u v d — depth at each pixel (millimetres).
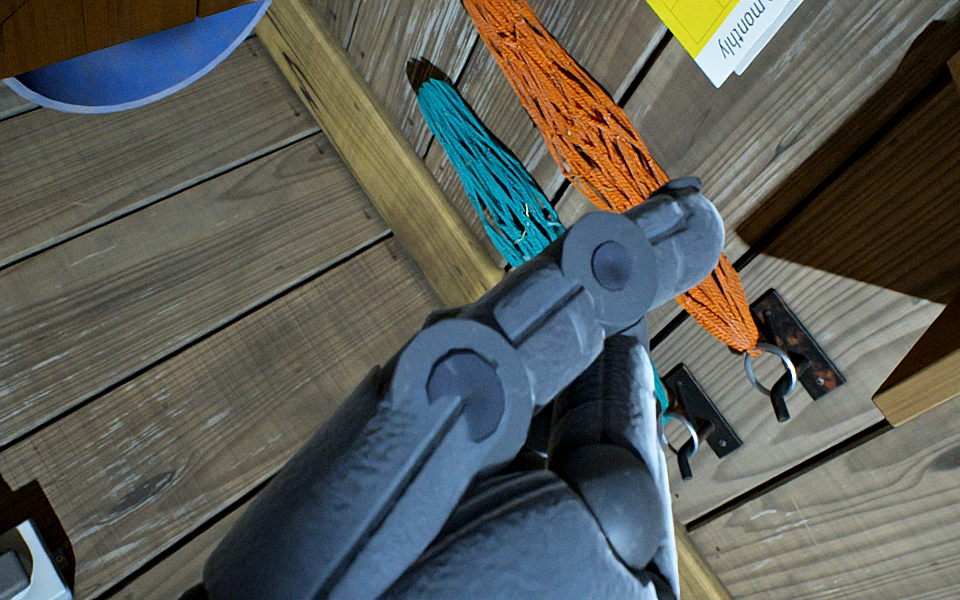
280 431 1059
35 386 976
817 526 876
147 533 949
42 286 1032
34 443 947
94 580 908
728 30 570
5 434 941
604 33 830
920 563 796
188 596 109
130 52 1126
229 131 1236
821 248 743
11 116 1129
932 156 640
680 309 905
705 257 143
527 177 968
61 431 964
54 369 993
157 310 1072
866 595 862
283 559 103
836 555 872
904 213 674
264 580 103
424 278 1235
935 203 652
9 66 458
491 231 953
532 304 128
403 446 112
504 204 942
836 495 840
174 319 1075
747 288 821
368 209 1265
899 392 553
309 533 105
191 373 1050
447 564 106
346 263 1207
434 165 1138
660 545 140
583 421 130
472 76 1006
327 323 1152
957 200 639
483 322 127
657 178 789
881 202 684
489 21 832
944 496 749
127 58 1120
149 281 1086
